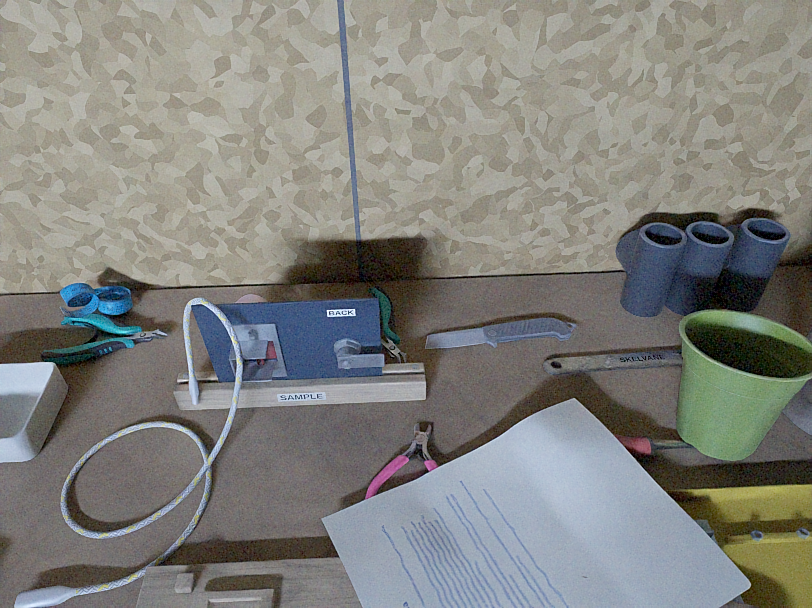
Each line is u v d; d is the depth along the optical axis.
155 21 0.594
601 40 0.624
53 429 0.633
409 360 0.700
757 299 0.742
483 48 0.624
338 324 0.585
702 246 0.685
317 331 0.591
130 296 0.763
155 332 0.725
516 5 0.599
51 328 0.747
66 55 0.611
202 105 0.651
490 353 0.707
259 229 0.757
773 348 0.588
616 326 0.738
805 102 0.678
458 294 0.786
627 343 0.716
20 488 0.582
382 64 0.630
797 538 0.526
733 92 0.667
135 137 0.671
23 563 0.527
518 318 0.750
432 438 0.619
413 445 0.603
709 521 0.545
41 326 0.750
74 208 0.726
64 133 0.664
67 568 0.523
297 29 0.605
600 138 0.696
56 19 0.589
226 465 0.598
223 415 0.644
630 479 0.553
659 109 0.676
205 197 0.724
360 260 0.796
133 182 0.707
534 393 0.661
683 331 0.565
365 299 0.564
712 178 0.737
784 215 0.777
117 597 0.505
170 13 0.590
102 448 0.615
